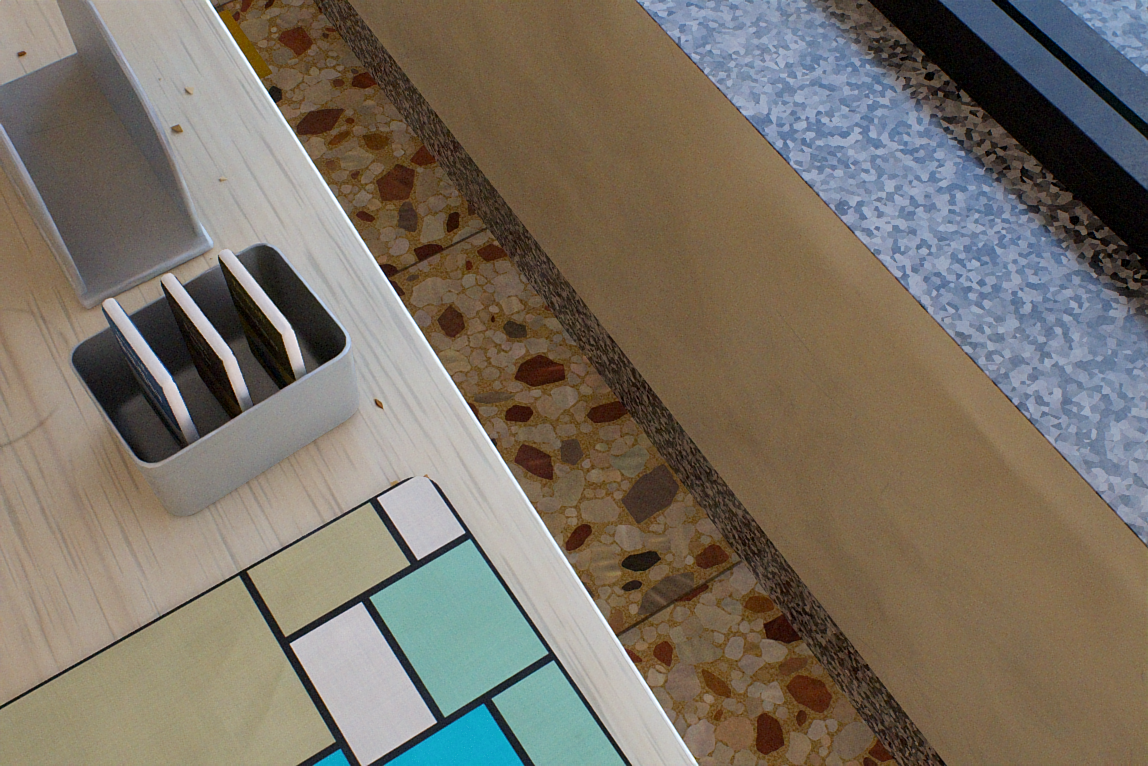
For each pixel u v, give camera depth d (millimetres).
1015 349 792
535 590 517
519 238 1467
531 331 1476
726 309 1100
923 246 831
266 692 496
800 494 1143
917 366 888
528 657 501
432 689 496
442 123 1512
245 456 526
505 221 1481
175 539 531
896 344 898
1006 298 810
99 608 517
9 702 496
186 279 593
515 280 1511
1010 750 1028
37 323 583
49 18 674
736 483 1255
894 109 886
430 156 1602
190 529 533
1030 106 845
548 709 491
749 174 963
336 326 527
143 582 522
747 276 1040
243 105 643
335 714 492
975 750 1080
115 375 545
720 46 917
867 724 1252
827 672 1278
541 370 1451
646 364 1313
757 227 989
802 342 1012
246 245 602
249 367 567
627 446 1403
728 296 1085
